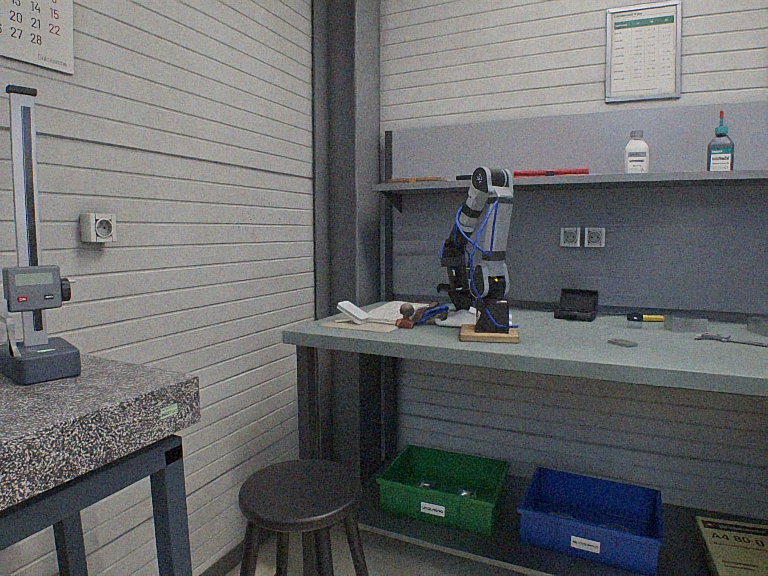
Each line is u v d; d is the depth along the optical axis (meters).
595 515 1.571
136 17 1.188
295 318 1.883
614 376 1.041
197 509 1.453
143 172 1.238
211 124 1.444
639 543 1.278
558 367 1.091
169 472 0.766
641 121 1.583
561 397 1.809
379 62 1.982
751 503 1.562
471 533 1.496
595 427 1.768
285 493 1.081
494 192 1.242
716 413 1.589
